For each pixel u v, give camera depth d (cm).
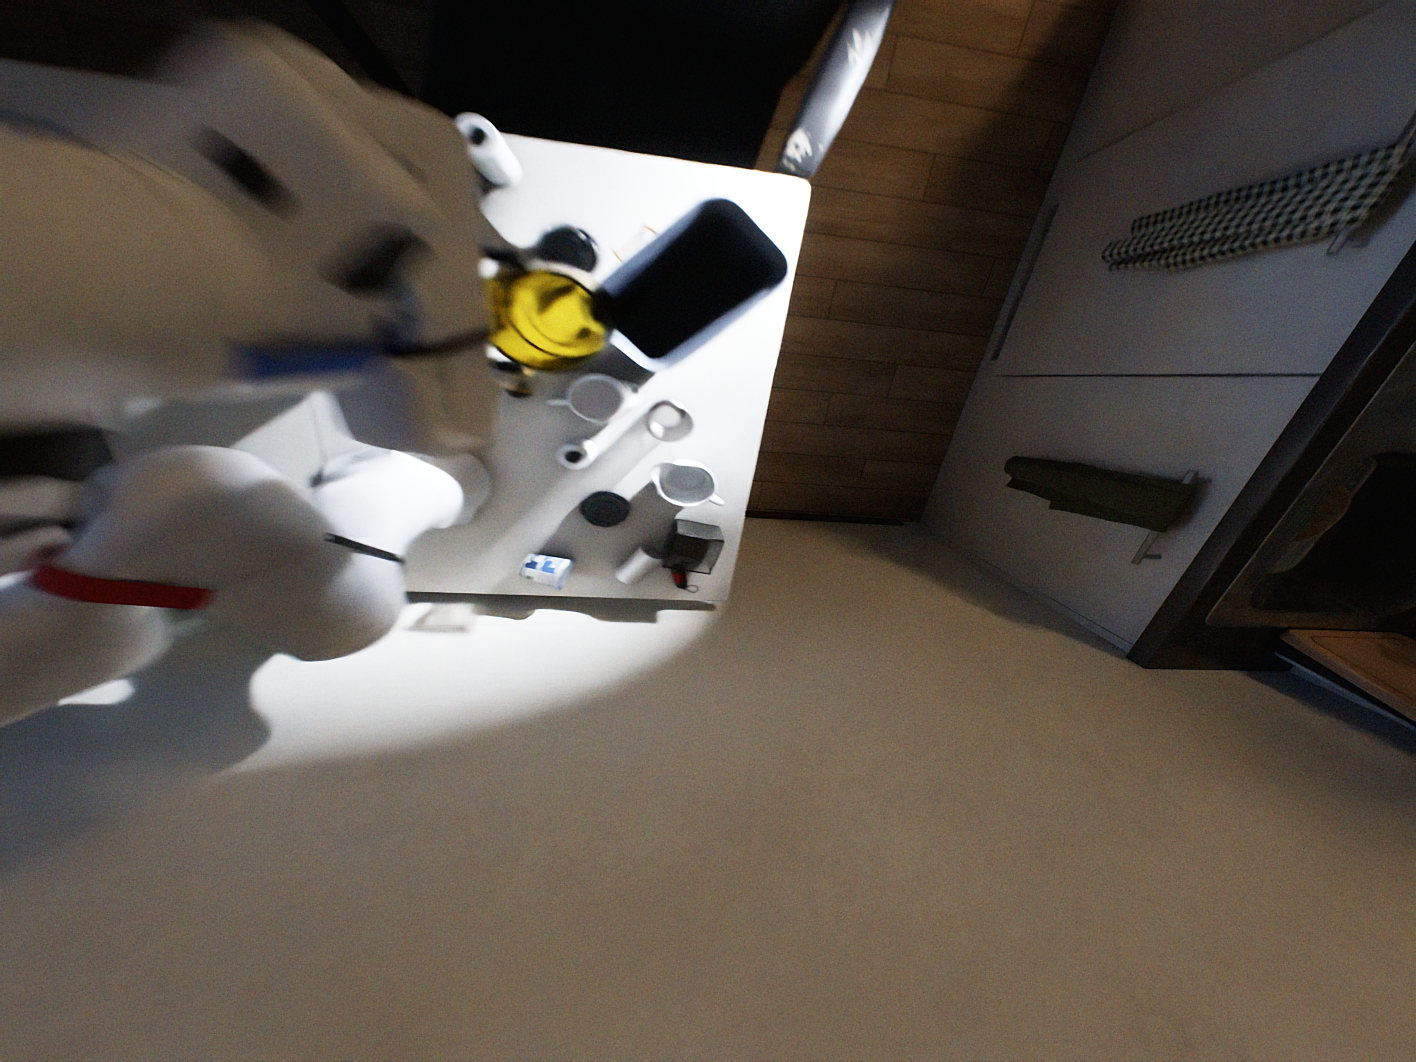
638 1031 30.8
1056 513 104.2
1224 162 78.6
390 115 18.4
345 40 60.5
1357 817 53.6
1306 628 80.2
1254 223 68.1
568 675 65.8
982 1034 32.2
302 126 12.8
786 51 61.5
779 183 58.2
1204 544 74.5
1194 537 77.7
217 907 35.4
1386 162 57.3
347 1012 30.4
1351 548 87.4
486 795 46.5
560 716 58.0
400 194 13.6
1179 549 79.7
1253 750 63.3
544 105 70.8
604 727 56.8
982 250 128.4
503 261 27.9
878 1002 33.4
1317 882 45.4
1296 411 65.4
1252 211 68.4
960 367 142.4
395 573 45.4
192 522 33.2
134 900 35.4
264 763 47.8
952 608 98.7
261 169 13.1
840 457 152.2
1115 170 98.1
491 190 55.9
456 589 79.9
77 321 11.2
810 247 124.4
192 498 33.2
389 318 21.4
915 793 51.4
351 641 40.0
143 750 48.0
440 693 60.0
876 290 130.6
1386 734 69.4
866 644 81.3
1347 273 63.1
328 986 31.6
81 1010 29.4
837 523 155.1
